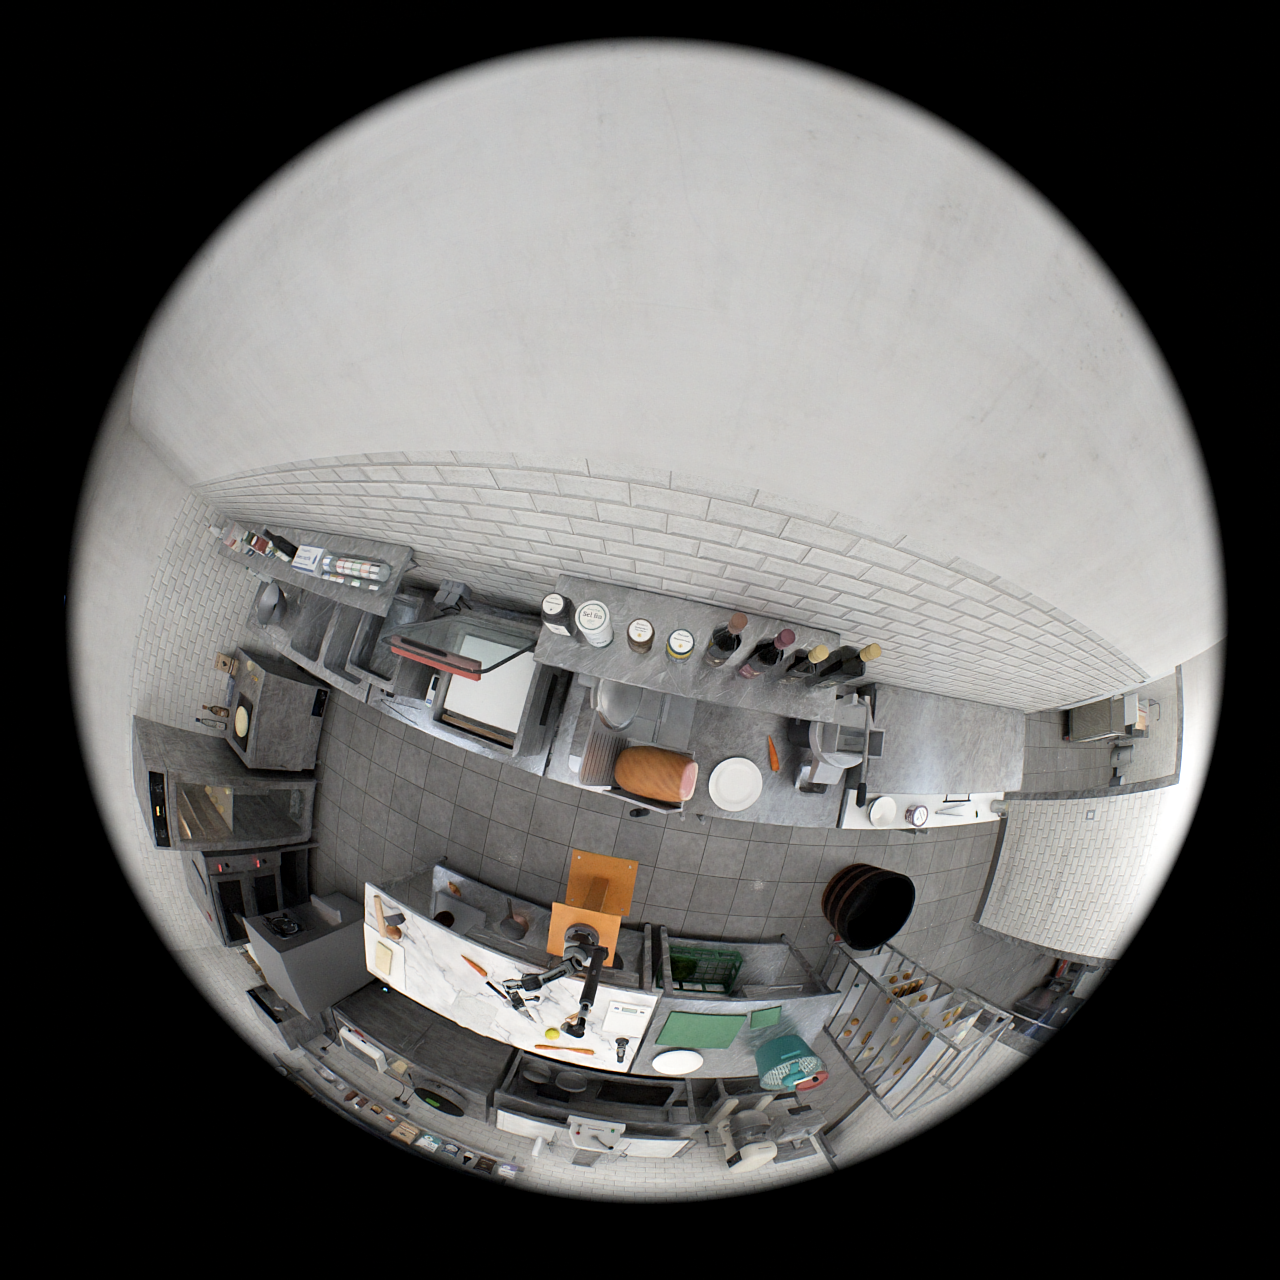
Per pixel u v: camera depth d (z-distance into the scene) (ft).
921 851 6.315
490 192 0.483
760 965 5.150
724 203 0.528
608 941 4.135
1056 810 4.092
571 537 2.813
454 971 3.366
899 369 0.889
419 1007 4.246
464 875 6.416
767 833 6.841
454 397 1.515
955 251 0.342
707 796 4.600
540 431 1.727
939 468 1.218
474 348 1.208
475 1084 2.145
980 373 0.700
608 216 0.625
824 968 4.986
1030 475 0.927
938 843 6.323
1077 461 0.656
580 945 3.631
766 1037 2.887
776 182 0.405
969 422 0.920
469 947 3.595
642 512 2.289
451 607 5.522
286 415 1.516
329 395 1.409
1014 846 5.132
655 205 0.573
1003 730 4.182
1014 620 2.024
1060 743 6.714
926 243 0.383
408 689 4.485
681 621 3.368
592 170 0.444
